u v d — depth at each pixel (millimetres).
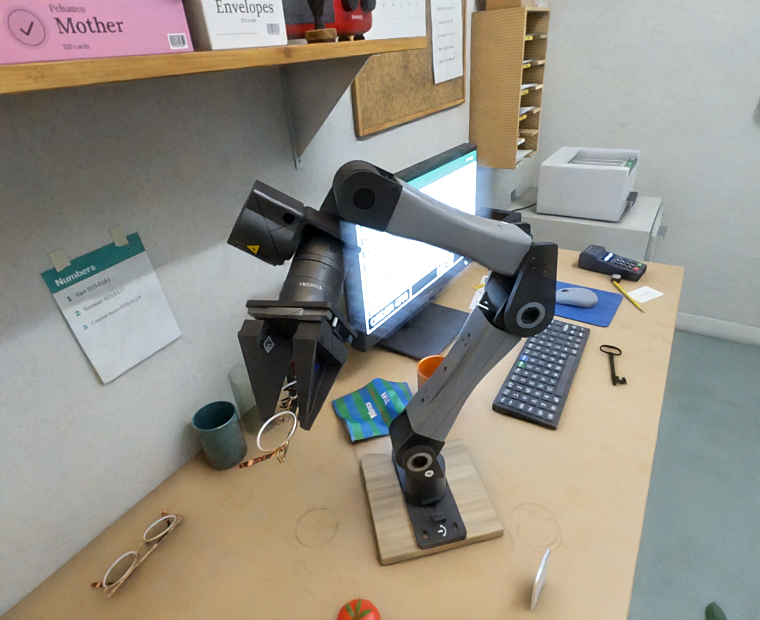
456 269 1224
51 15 391
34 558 662
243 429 920
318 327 432
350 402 950
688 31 1846
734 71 1827
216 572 668
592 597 605
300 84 857
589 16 1995
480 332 589
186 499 783
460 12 1365
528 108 1679
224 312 866
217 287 840
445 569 650
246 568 670
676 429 1800
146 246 708
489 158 1630
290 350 503
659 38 1904
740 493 1540
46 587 665
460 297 1328
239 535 717
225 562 681
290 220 484
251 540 709
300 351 432
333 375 471
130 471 766
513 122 1532
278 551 690
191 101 721
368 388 970
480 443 847
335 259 494
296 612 613
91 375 677
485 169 1840
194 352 826
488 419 899
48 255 596
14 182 551
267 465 836
